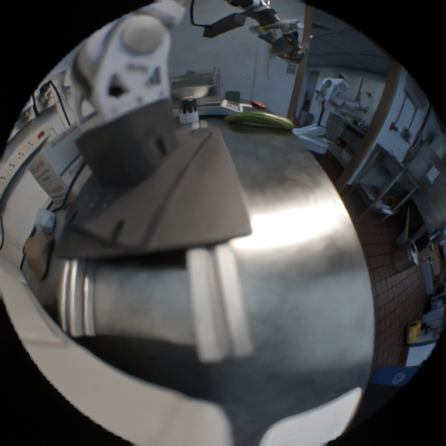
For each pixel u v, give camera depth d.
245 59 0.486
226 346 0.060
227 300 0.071
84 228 0.073
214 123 0.296
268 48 0.375
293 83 0.606
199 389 0.055
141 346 0.070
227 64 0.530
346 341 0.070
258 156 0.205
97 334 0.064
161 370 0.061
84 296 0.071
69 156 0.099
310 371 0.060
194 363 0.069
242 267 0.112
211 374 0.064
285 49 0.123
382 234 1.184
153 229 0.084
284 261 0.116
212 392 0.054
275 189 0.164
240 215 0.094
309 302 0.096
